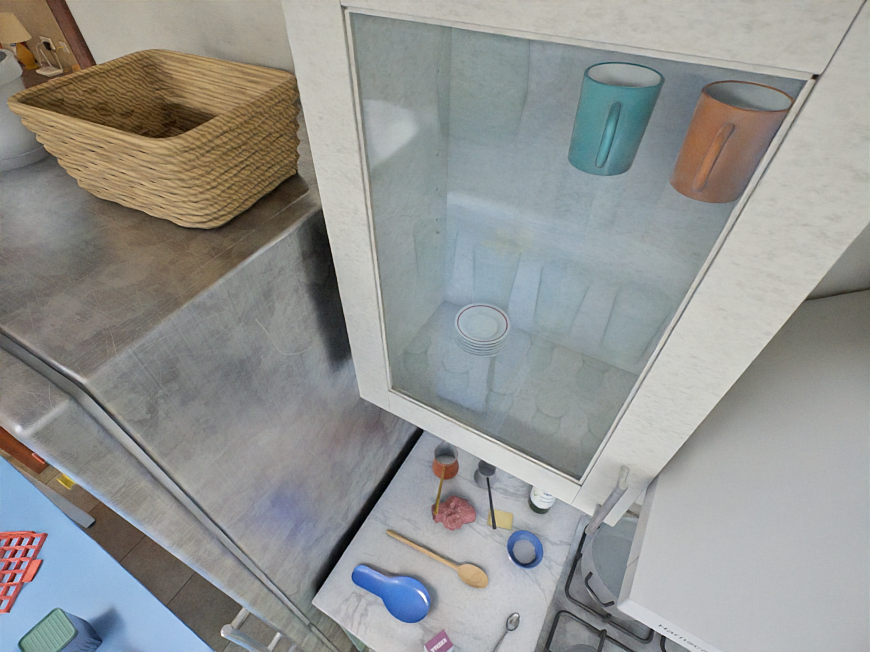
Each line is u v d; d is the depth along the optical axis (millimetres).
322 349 771
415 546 1216
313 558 1086
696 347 426
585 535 1221
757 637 447
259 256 562
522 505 1300
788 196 311
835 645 430
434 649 976
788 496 470
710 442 569
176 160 495
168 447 548
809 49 260
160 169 505
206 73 679
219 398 594
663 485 561
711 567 471
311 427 839
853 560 443
